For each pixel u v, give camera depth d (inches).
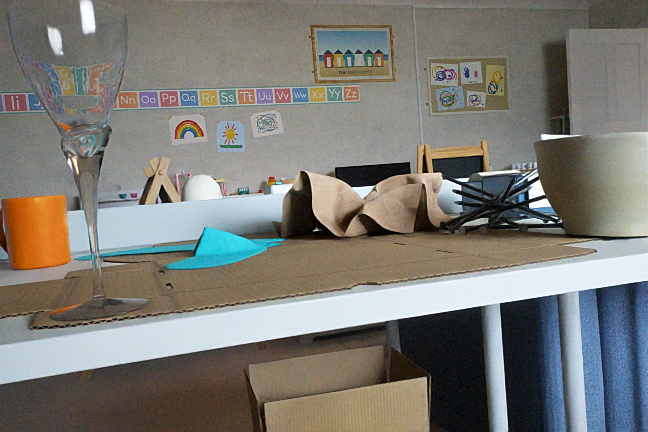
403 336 77.55
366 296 18.25
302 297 18.20
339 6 220.41
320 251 28.79
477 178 43.49
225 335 16.94
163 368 114.54
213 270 25.03
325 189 35.38
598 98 222.16
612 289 53.10
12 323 17.87
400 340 78.56
